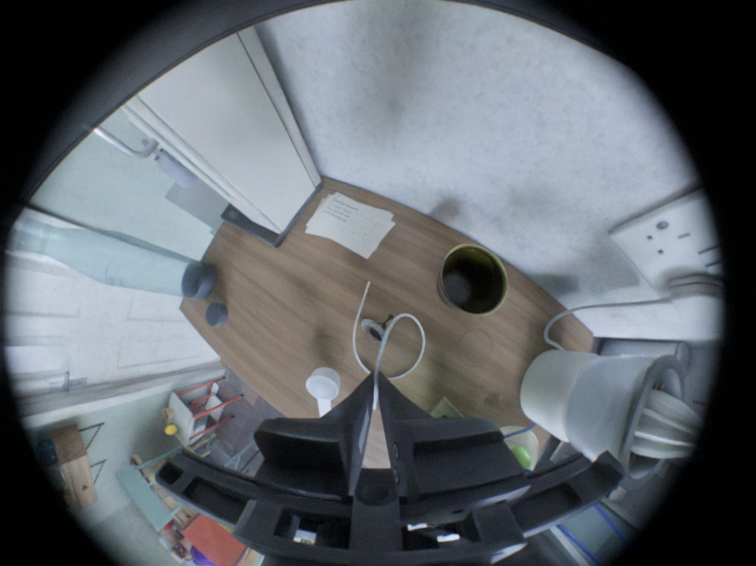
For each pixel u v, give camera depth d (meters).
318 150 0.215
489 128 0.090
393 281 0.239
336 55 0.077
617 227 0.072
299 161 0.187
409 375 0.223
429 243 0.239
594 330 0.187
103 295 0.345
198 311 0.274
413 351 0.226
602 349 0.835
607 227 0.081
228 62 0.055
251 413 1.155
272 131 0.130
